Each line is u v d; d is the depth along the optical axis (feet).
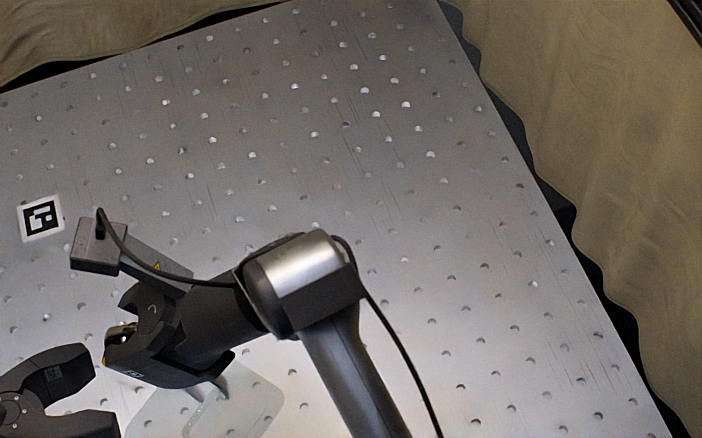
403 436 2.180
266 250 2.348
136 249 2.626
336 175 4.646
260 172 4.682
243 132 4.860
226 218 4.560
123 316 4.328
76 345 2.988
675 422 6.590
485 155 4.652
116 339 3.012
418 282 4.326
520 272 4.319
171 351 2.734
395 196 4.565
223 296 2.557
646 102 3.230
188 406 4.090
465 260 4.367
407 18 5.131
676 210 3.345
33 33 4.911
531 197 4.516
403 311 4.257
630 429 3.916
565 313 4.202
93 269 2.576
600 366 4.066
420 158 4.666
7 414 2.790
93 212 4.624
